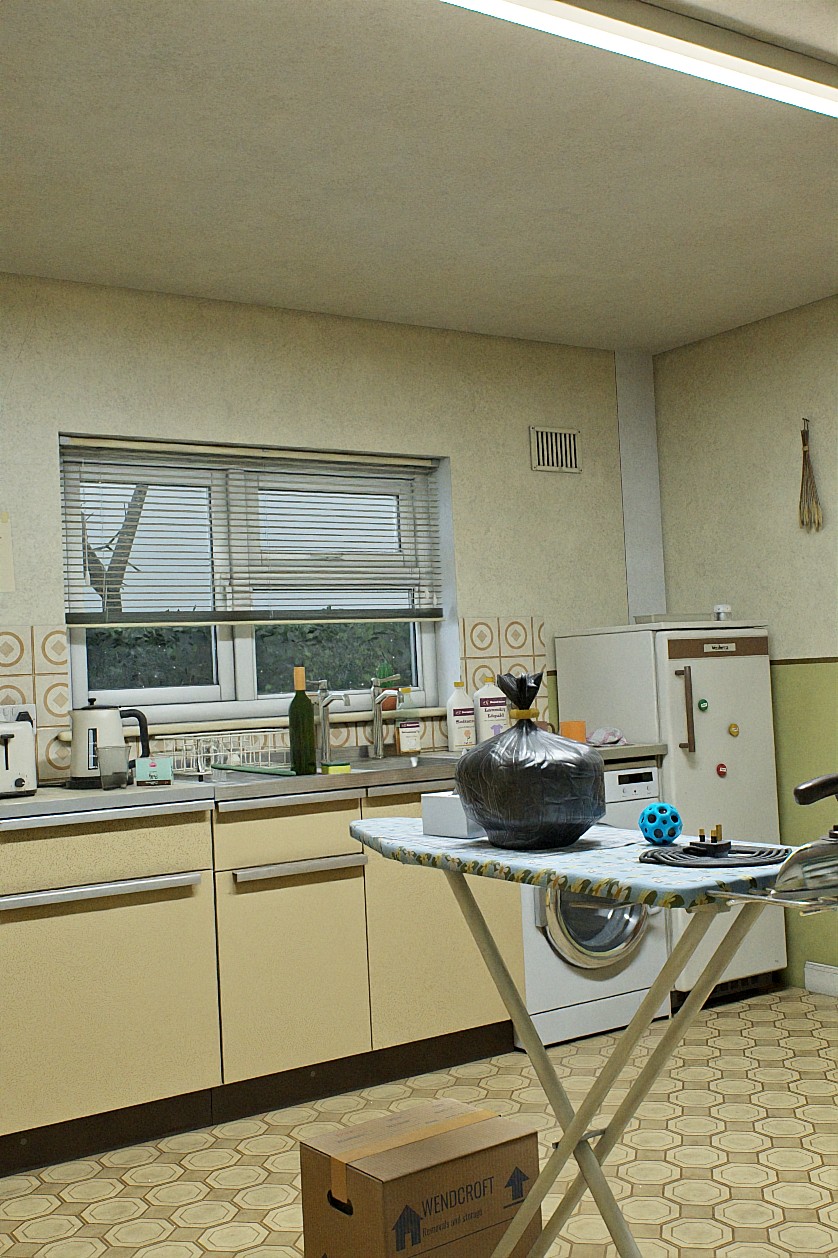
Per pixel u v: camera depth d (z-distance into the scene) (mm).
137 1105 3345
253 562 4342
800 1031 4071
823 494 4492
